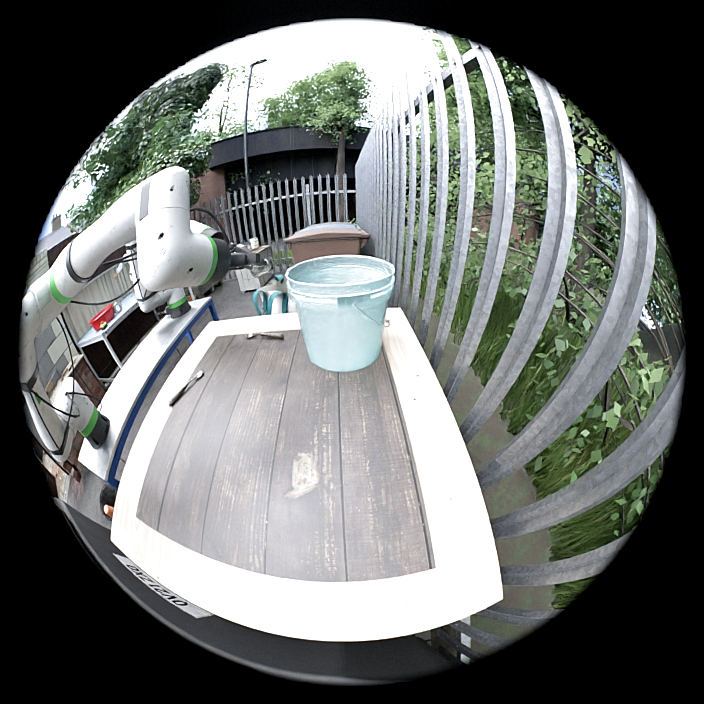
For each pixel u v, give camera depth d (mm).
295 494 342
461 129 258
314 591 180
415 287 891
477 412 464
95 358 1197
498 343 1862
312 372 623
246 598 138
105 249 136
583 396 155
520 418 1090
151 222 153
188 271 243
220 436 434
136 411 451
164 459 346
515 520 233
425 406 516
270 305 1036
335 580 202
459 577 177
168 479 307
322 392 561
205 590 118
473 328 480
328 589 186
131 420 413
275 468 385
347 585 195
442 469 376
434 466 384
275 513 305
